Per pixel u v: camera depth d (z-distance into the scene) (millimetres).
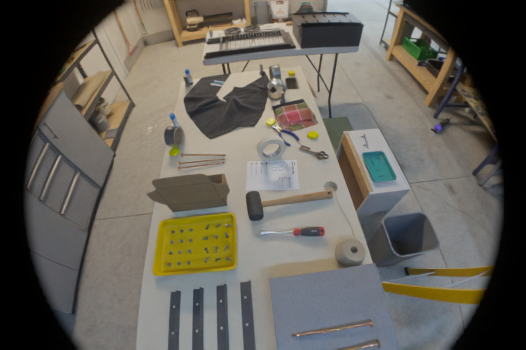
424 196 1602
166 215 781
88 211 1581
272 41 1551
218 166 886
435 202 1568
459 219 1477
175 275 666
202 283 649
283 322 504
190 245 711
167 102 2466
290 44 1435
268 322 583
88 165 1598
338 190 789
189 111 1090
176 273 640
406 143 1897
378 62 2688
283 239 706
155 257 670
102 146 1786
